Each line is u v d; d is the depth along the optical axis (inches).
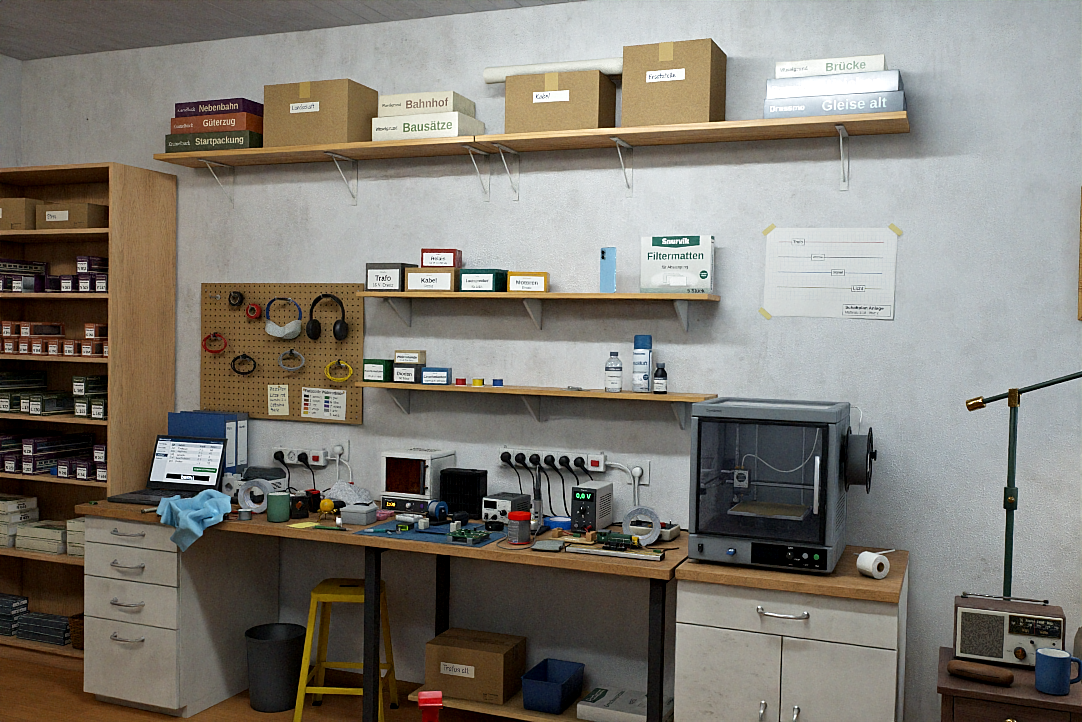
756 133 132.86
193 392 174.02
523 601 152.18
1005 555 112.44
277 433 167.83
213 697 153.68
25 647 170.05
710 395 137.08
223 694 155.78
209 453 161.42
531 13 149.44
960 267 128.75
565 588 149.64
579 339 147.90
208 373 171.77
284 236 166.39
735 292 139.35
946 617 130.36
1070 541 124.89
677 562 121.62
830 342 134.86
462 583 155.88
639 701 137.34
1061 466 125.06
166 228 171.74
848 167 133.48
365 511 139.90
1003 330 127.10
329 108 151.94
